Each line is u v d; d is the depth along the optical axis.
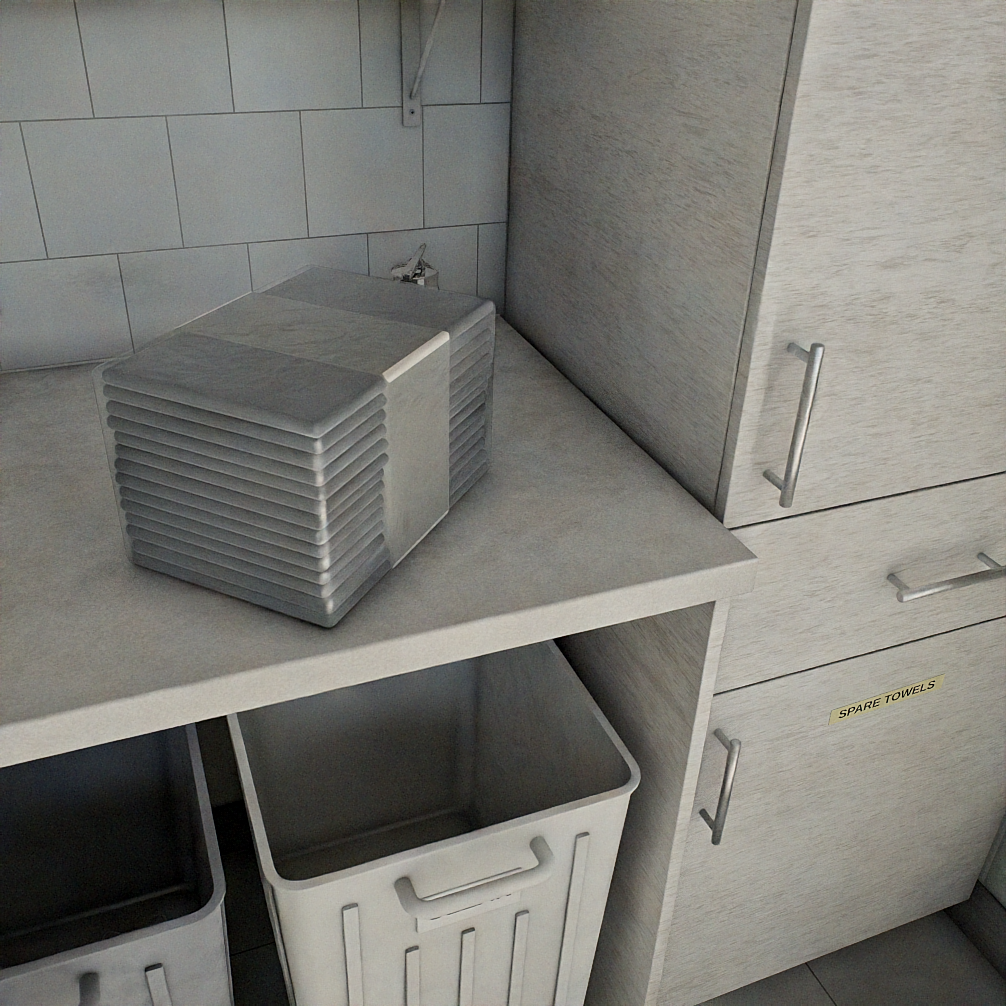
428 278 1.147
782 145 0.790
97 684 0.733
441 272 1.336
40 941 1.479
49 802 1.407
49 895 1.481
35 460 1.012
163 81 1.102
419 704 1.582
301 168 1.202
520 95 1.230
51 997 0.921
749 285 0.860
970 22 0.790
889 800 1.344
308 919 1.002
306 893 0.978
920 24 0.774
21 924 1.486
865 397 0.952
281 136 1.176
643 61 0.956
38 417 1.092
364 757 1.589
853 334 0.907
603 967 1.403
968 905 1.609
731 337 0.897
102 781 1.424
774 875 1.329
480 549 0.900
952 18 0.782
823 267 0.856
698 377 0.959
